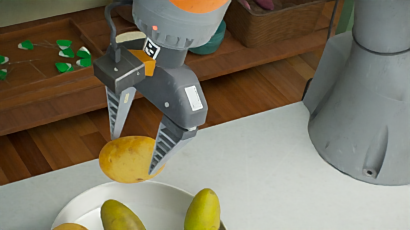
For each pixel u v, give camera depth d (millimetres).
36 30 2584
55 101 2414
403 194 1336
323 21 3019
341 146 1347
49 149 2622
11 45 2527
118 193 1205
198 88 900
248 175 1317
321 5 2842
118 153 975
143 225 1119
